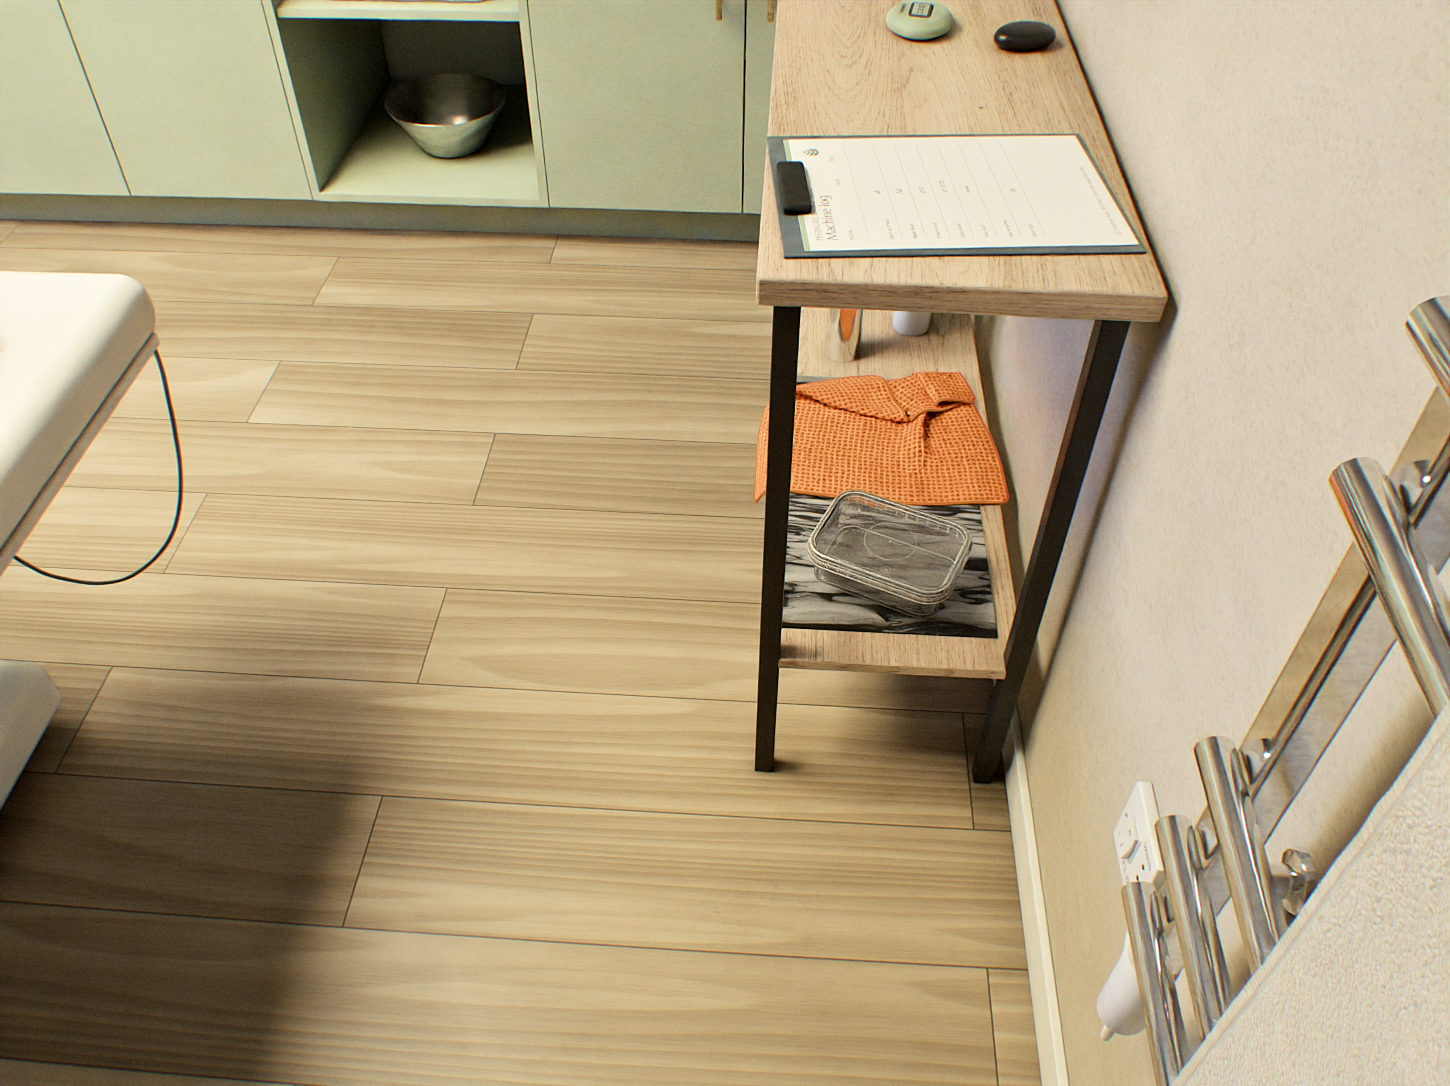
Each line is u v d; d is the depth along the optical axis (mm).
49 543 1832
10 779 1448
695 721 1595
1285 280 767
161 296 2332
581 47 2144
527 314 2287
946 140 1152
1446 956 378
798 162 1099
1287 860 706
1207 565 885
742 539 1846
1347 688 548
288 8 2134
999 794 1514
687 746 1566
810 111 1204
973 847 1459
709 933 1376
